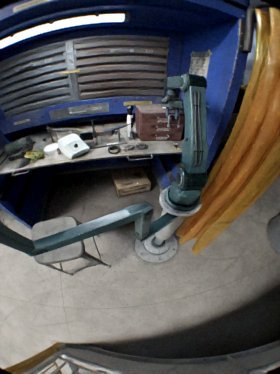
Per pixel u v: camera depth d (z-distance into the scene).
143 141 0.935
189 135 0.402
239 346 0.391
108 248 1.282
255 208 1.594
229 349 0.396
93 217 1.517
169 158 1.372
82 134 0.902
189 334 0.642
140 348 0.548
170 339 0.618
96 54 0.567
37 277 0.990
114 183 1.834
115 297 0.945
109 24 0.317
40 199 1.523
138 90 0.856
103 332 0.671
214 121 0.611
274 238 1.189
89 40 0.458
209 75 0.500
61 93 0.764
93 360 0.322
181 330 0.686
